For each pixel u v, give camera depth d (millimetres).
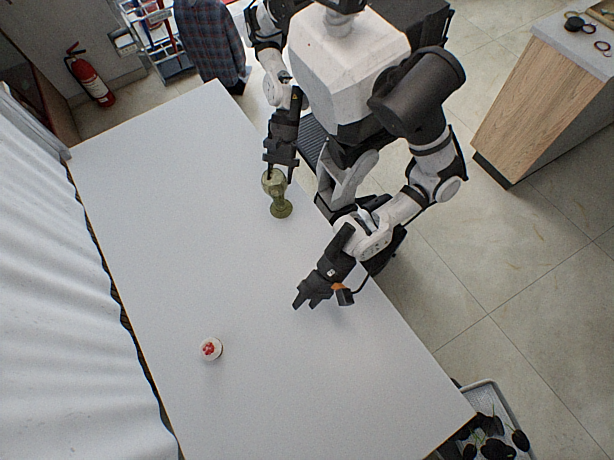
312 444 882
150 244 1159
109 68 2528
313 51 706
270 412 919
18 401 540
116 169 1307
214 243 1148
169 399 946
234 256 1123
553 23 1456
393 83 663
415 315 1794
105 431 691
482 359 1684
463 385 1639
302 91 934
